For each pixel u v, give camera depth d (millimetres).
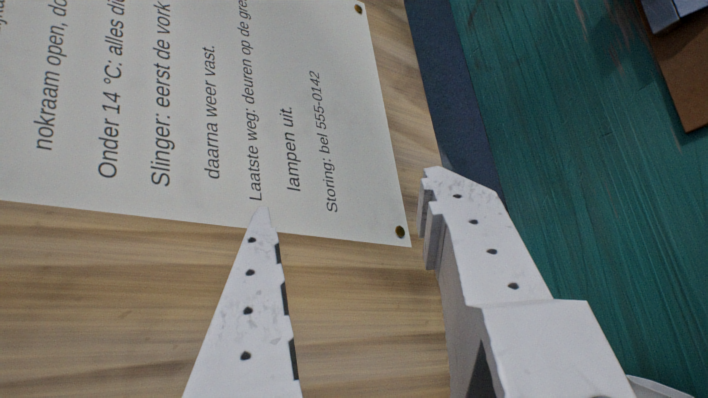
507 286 99
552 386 72
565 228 369
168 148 265
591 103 366
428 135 407
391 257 329
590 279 349
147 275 233
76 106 245
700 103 307
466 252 107
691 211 306
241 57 320
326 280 291
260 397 82
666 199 318
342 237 310
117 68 266
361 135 358
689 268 303
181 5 308
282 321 95
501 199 1501
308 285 283
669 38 327
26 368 193
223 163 281
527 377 73
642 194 330
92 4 272
